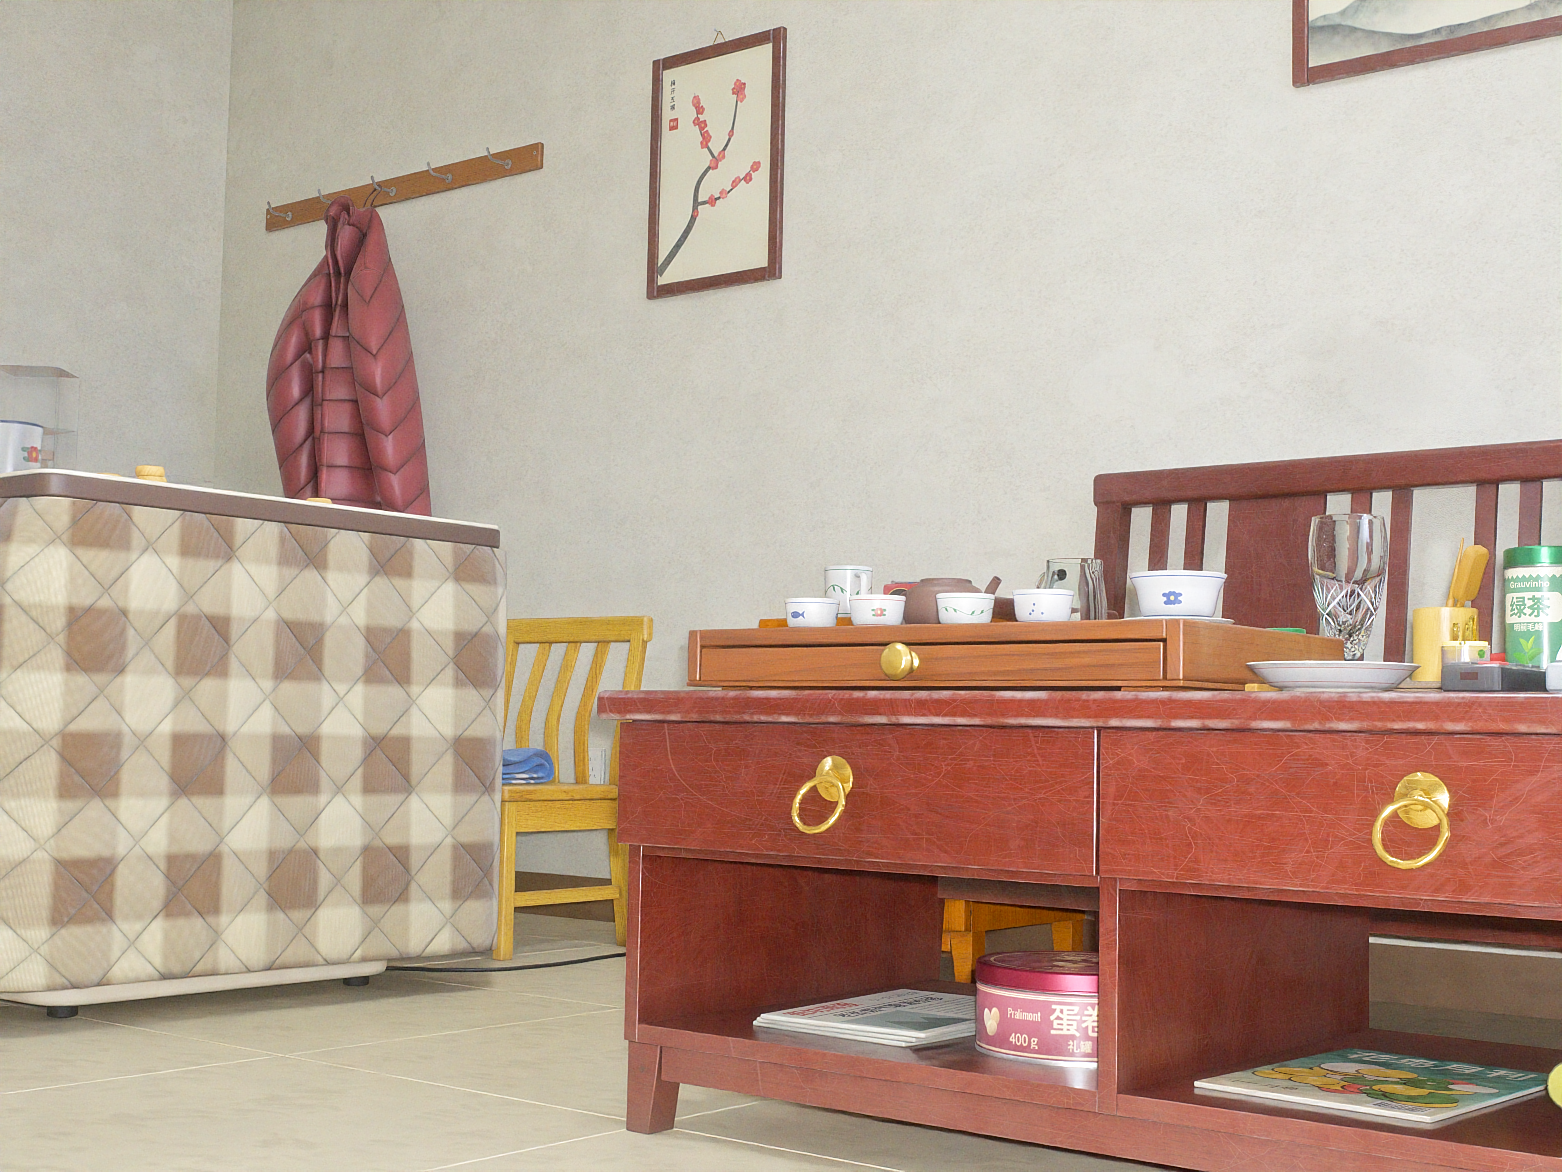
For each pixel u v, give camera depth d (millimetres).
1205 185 3411
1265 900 1865
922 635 1841
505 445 4469
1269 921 1870
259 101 5144
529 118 4494
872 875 2289
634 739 1974
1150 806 1612
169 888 2615
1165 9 3484
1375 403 3192
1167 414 3426
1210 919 1776
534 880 4298
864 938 2273
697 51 4156
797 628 1935
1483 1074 1738
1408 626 3133
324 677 2825
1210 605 1907
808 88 3984
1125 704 1616
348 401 4582
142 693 2593
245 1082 2204
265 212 5094
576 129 4395
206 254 5161
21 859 2475
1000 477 3632
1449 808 1458
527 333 4449
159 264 5049
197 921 2644
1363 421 3203
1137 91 3508
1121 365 3490
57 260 4825
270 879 2736
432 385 4640
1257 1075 1708
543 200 4446
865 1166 1837
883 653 1829
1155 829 1607
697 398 4114
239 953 2692
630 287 4257
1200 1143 1592
